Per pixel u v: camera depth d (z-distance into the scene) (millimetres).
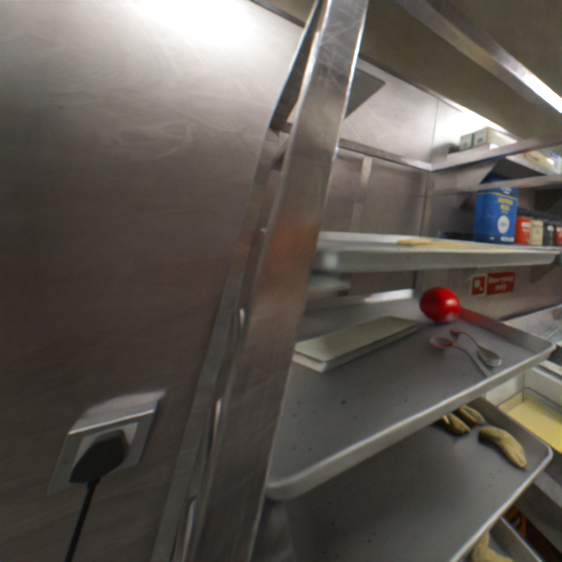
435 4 251
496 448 448
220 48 590
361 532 310
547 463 403
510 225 1044
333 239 644
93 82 467
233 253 536
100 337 454
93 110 465
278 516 179
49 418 416
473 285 1094
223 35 595
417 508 342
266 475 142
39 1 435
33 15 431
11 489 391
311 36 297
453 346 431
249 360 140
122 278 475
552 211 1618
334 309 623
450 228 1029
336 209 739
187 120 546
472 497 361
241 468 135
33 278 415
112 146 477
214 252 560
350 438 248
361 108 810
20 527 394
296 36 698
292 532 305
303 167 164
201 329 539
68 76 450
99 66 473
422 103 975
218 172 573
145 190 500
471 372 383
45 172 428
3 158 404
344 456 205
